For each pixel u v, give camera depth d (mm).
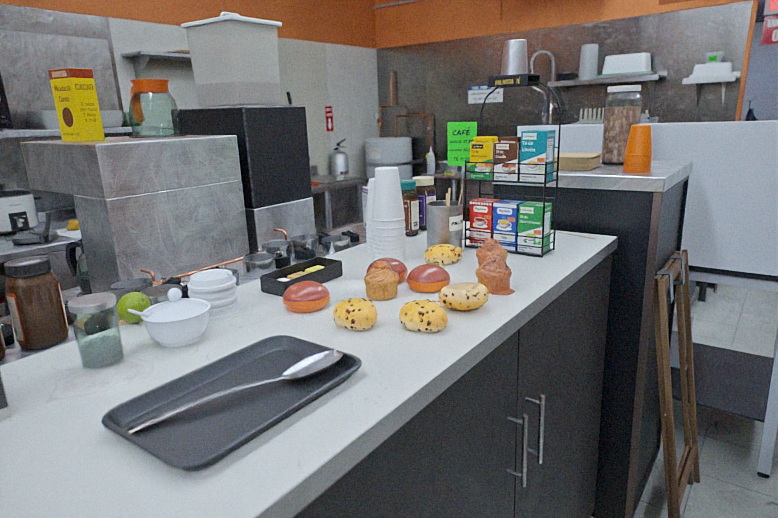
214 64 4250
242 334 1028
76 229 3002
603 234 1754
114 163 1358
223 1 4247
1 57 3145
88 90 1495
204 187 1573
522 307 1115
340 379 799
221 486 611
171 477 630
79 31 3452
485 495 1096
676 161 2003
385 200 1410
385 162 5481
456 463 967
